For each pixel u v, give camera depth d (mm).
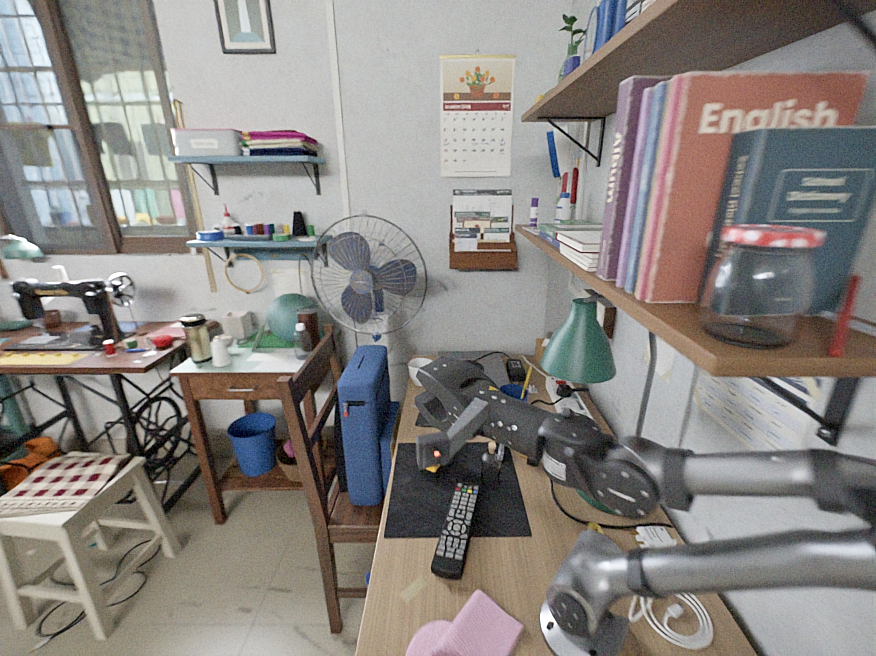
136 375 1886
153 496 1412
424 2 1388
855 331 379
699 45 506
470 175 1569
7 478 1687
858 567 307
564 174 1315
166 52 1443
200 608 1319
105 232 1711
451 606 593
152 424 1855
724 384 623
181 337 1567
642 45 505
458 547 664
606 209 563
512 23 1407
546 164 1563
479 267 1576
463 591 615
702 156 413
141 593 1368
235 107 1502
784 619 514
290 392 958
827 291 412
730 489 363
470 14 1399
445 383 560
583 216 1271
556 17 1401
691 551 416
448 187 1594
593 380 666
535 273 1709
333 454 1815
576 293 1304
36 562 1480
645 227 474
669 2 391
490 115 1498
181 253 1759
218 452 2022
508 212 1613
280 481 1653
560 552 679
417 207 1620
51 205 1807
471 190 1593
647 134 473
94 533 1475
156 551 1523
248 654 1191
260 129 1527
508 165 1556
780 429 518
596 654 514
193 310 1775
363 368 1117
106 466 1285
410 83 1472
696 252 447
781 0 378
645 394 744
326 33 1421
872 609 407
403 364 1858
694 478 382
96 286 1453
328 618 1221
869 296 410
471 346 1826
